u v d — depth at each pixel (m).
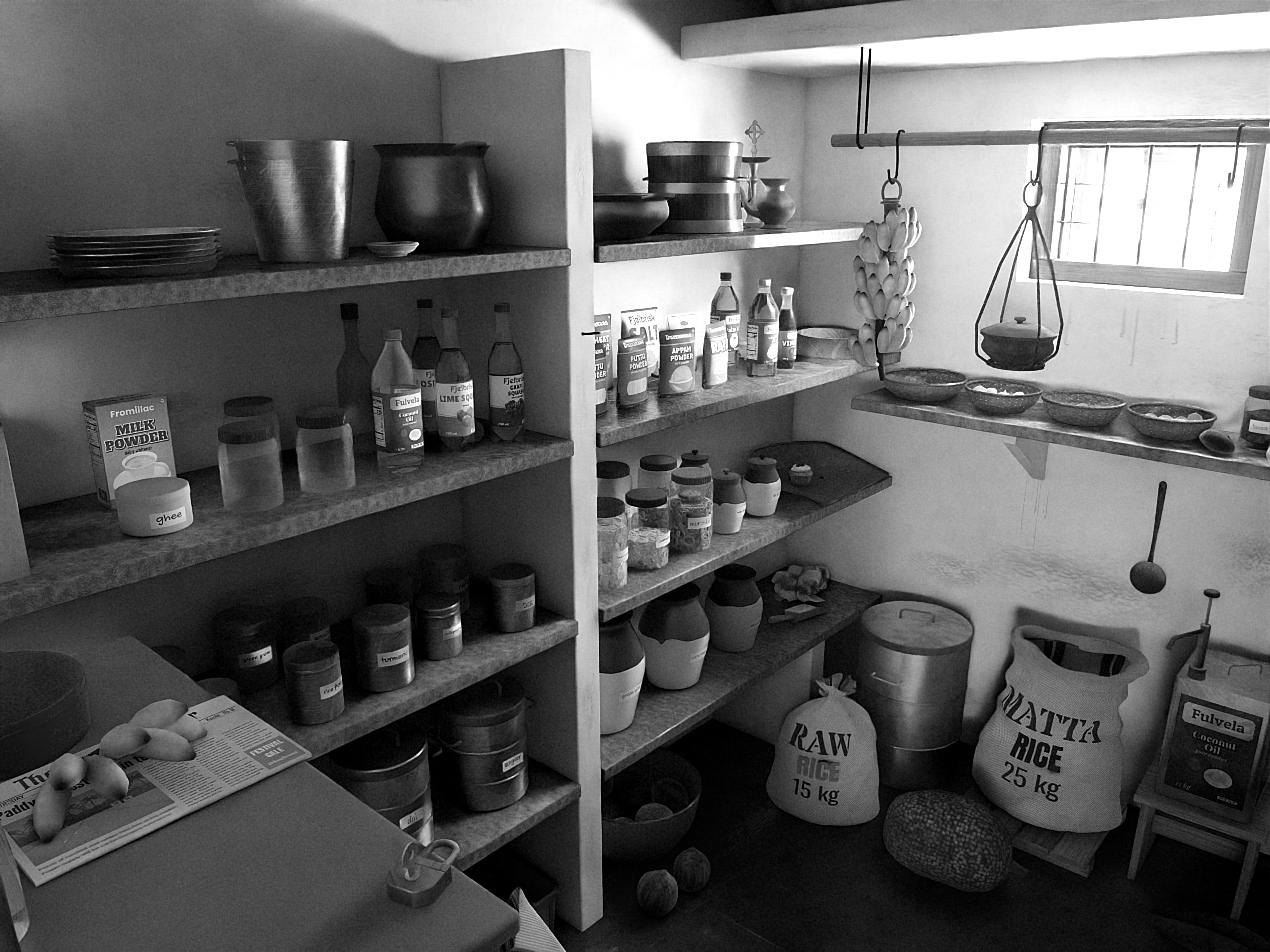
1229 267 2.566
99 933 0.823
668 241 2.195
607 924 2.507
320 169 1.625
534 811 2.237
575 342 2.052
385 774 1.966
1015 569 3.062
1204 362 2.577
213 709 1.172
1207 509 2.651
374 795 1.974
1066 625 2.990
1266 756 2.382
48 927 0.828
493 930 0.837
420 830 2.051
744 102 2.946
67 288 1.307
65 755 0.954
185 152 1.756
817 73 3.007
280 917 0.846
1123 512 2.803
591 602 2.252
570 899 2.477
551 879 2.439
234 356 1.904
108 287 1.330
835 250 3.238
